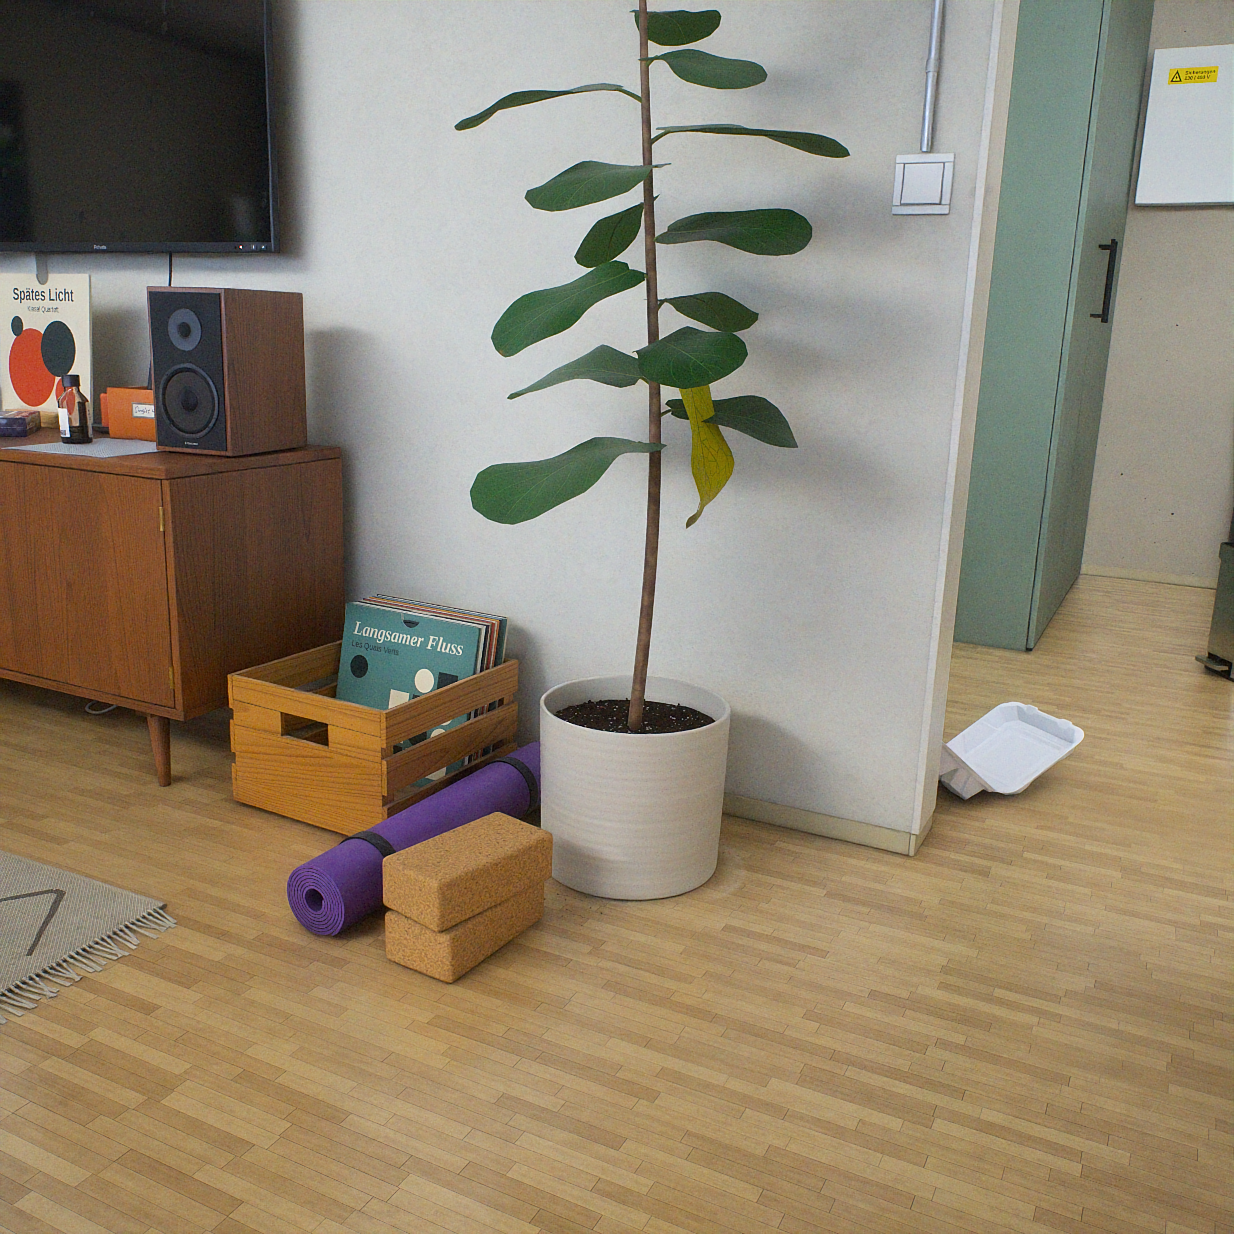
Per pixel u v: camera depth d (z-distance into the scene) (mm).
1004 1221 1183
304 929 1700
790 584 2016
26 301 2545
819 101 1833
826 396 1922
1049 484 3224
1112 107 3275
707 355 1556
